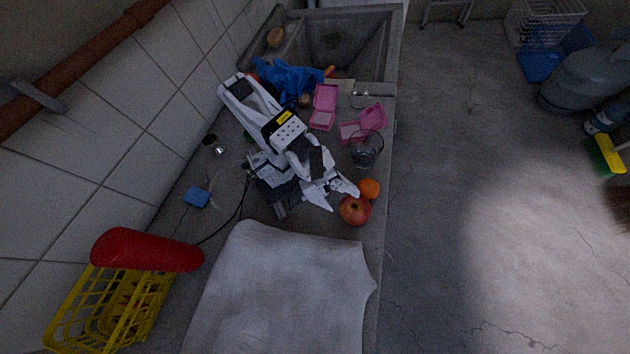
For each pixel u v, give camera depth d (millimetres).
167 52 498
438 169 1382
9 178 302
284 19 986
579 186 1195
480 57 1862
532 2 1938
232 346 322
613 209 1111
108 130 408
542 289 991
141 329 399
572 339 892
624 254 1009
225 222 490
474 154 1396
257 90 304
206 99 634
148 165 493
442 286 1057
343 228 440
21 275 327
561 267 1021
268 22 874
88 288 414
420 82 1820
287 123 283
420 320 1003
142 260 293
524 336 920
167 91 512
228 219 493
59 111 313
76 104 359
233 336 330
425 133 1542
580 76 1231
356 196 384
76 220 381
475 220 1189
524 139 1395
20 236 320
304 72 612
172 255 339
